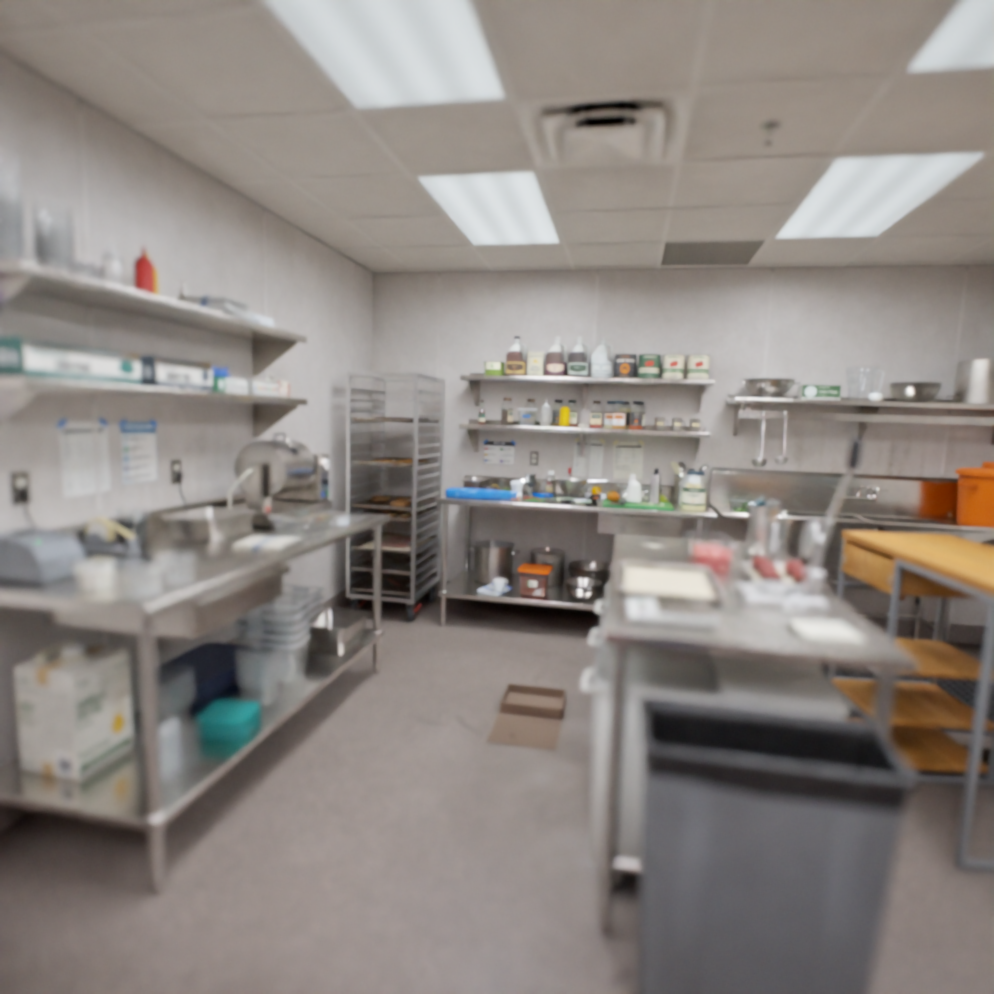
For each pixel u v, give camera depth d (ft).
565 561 16.369
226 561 7.562
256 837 7.160
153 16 5.976
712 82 6.811
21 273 6.147
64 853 6.794
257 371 11.454
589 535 16.164
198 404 10.089
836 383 14.595
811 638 5.313
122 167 8.336
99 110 7.867
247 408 11.394
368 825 7.437
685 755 4.438
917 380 14.254
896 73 6.497
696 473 13.390
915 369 14.236
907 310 14.128
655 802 4.590
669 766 4.515
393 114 7.778
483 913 6.166
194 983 5.303
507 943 5.820
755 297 14.721
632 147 8.224
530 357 15.398
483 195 10.483
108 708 7.044
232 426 10.992
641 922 4.992
